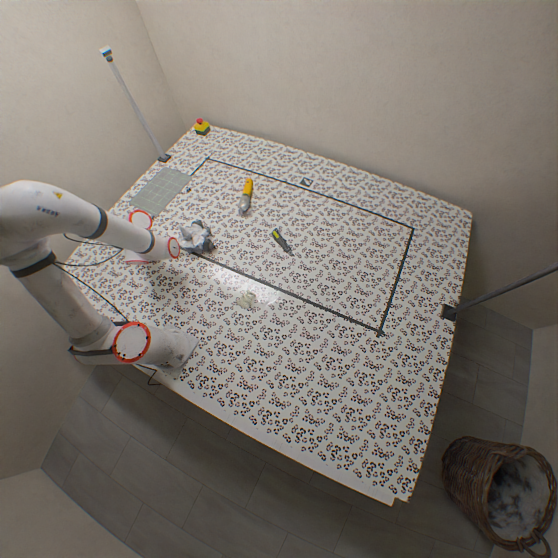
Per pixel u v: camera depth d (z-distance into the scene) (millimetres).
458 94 661
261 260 892
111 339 559
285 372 741
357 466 642
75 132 816
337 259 896
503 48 472
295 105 969
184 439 1320
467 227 967
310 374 739
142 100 1022
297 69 820
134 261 698
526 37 414
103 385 1422
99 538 1023
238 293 841
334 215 977
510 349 1527
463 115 712
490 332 1574
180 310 816
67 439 1286
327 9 590
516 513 963
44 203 315
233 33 761
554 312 1306
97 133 907
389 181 1060
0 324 812
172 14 728
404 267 887
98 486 1197
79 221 377
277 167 1086
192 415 1372
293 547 1119
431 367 747
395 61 662
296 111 994
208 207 991
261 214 976
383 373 741
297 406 704
